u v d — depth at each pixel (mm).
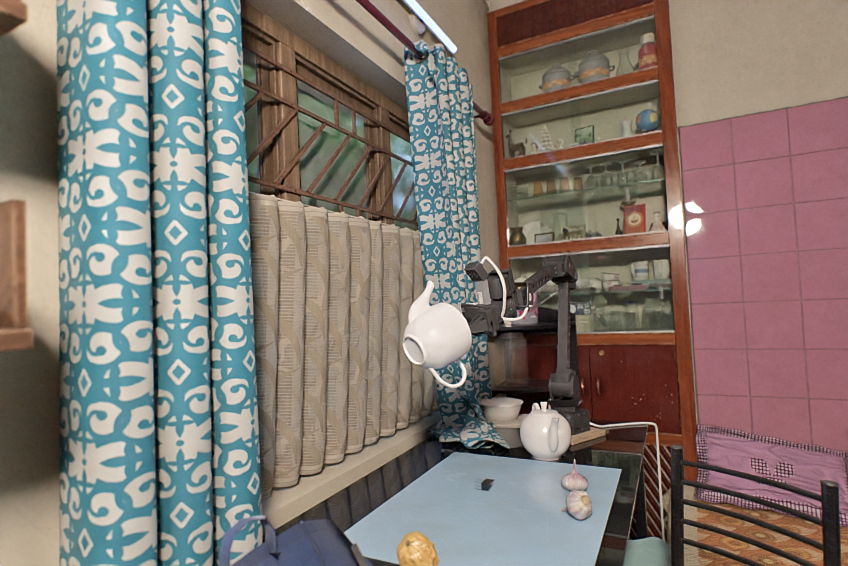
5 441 646
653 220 2527
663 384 2200
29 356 675
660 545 1421
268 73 1306
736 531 1699
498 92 2565
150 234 679
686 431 2153
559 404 1580
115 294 631
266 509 1072
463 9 2294
